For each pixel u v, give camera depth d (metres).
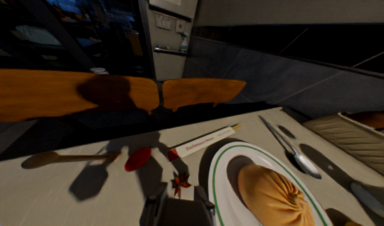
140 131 0.419
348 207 0.139
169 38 1.127
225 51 0.675
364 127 0.206
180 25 1.007
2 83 0.174
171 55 1.333
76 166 0.117
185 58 1.441
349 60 0.261
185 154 0.149
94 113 0.874
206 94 0.427
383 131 0.223
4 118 0.219
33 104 0.222
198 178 0.132
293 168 0.173
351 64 0.259
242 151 0.169
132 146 0.149
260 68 0.478
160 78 1.672
